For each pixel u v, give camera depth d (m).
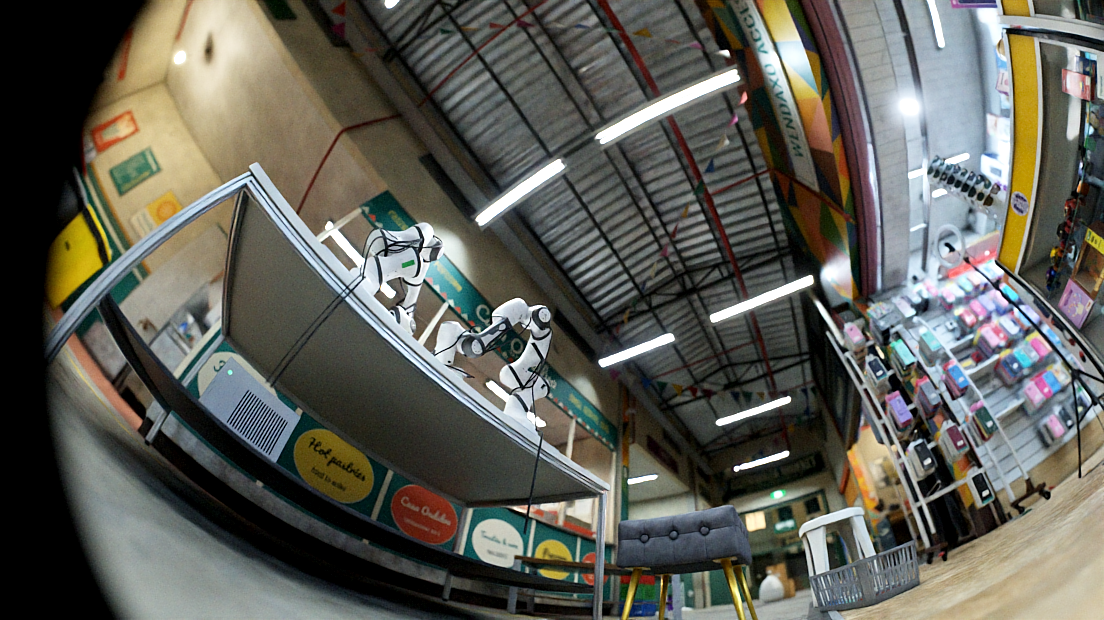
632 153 3.952
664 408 6.810
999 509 0.946
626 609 0.762
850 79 1.394
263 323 0.735
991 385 1.406
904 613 0.350
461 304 2.809
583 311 5.250
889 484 3.993
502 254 3.697
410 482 1.723
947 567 0.641
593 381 4.690
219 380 0.413
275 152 1.722
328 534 1.065
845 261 2.539
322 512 0.709
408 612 0.582
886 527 3.127
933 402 1.349
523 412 1.323
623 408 5.086
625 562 0.863
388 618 0.416
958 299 1.882
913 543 0.697
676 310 5.721
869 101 1.461
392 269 0.929
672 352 6.298
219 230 1.714
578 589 1.133
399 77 2.542
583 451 4.925
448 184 3.082
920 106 1.409
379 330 0.725
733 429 8.348
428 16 2.055
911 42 1.073
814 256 3.417
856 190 1.946
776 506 7.165
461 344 1.193
